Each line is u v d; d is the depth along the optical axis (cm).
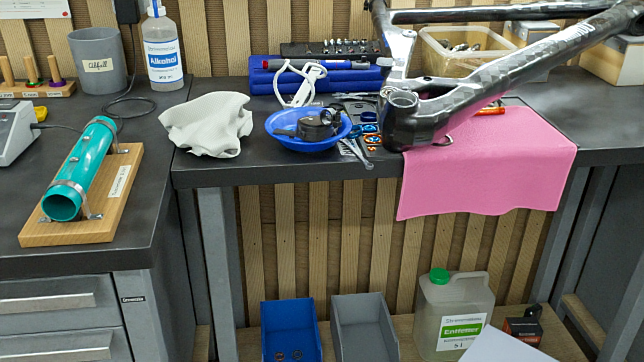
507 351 113.1
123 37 116.9
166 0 114.0
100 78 107.0
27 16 110.3
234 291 145.4
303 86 104.7
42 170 81.3
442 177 87.9
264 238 150.2
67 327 76.0
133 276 72.7
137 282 73.4
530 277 172.4
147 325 77.8
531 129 94.7
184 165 83.1
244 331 151.6
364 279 163.7
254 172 83.7
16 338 75.8
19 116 84.6
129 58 119.4
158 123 96.8
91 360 75.4
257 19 118.5
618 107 105.7
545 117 99.2
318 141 82.1
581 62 127.3
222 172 83.0
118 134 92.6
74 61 106.9
